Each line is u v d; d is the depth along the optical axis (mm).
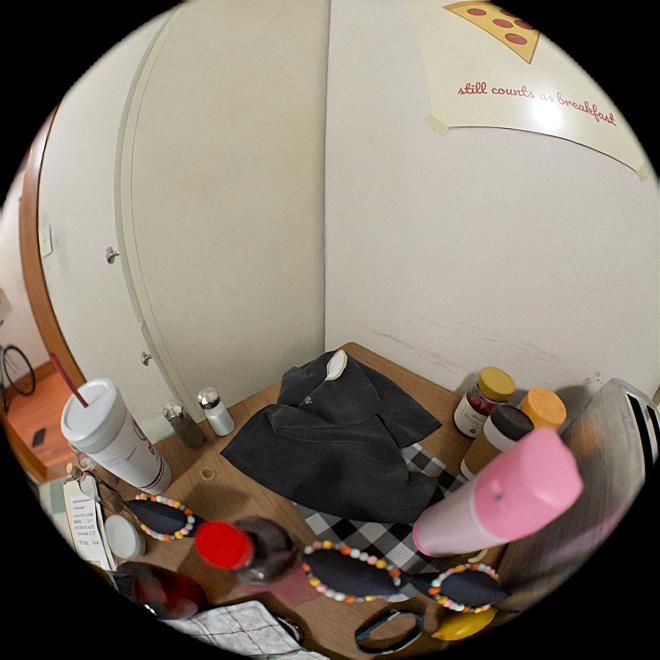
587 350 157
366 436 248
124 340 617
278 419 266
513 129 142
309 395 330
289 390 335
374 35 155
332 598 71
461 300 313
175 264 278
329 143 382
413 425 286
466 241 275
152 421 767
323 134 372
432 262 331
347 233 445
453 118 195
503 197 207
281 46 175
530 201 178
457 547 74
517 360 260
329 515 167
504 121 143
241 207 327
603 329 130
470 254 278
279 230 403
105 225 423
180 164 215
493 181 207
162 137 168
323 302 576
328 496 187
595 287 134
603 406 75
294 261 460
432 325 369
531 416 163
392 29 124
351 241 445
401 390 356
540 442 63
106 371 555
